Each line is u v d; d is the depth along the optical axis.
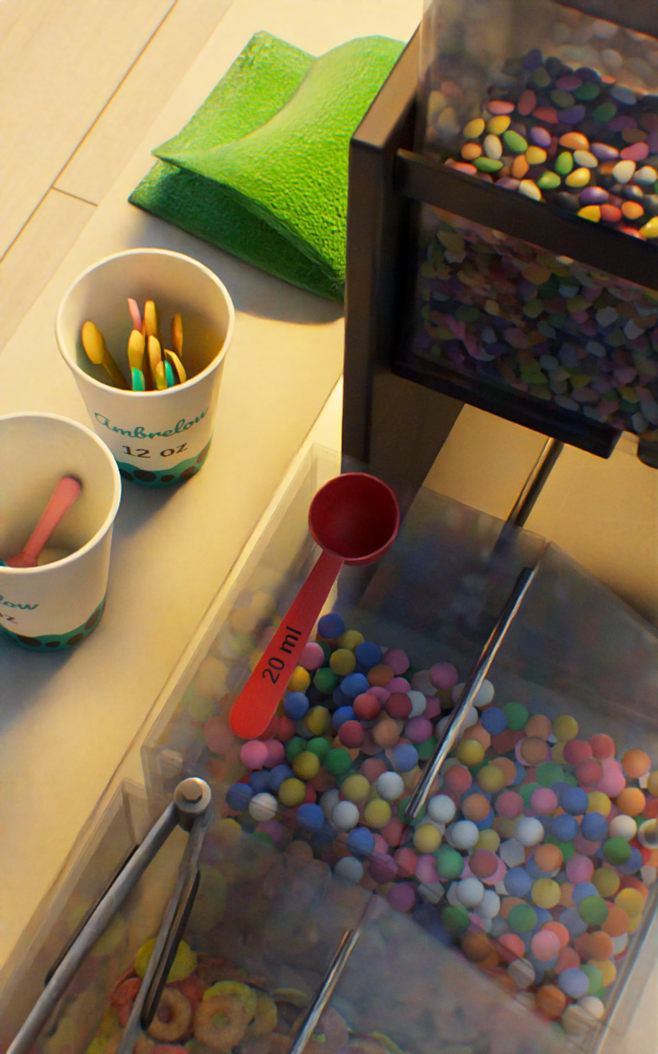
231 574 1.118
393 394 1.011
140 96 2.430
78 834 1.077
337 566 0.929
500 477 1.169
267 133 1.244
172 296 1.140
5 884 1.064
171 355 1.113
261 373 1.213
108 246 1.255
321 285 1.238
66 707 1.111
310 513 0.938
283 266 1.246
